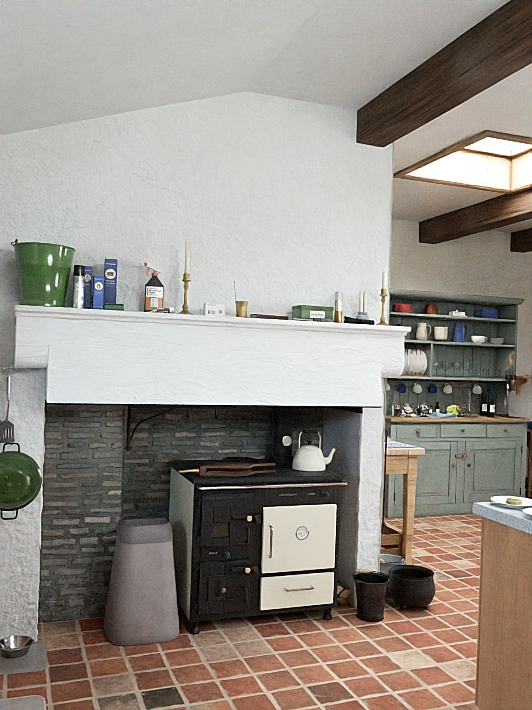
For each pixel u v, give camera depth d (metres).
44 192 3.299
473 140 4.238
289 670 3.096
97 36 2.441
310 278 3.783
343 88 3.565
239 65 3.197
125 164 3.430
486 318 6.746
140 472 3.994
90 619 3.604
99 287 3.171
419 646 3.404
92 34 2.413
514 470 6.671
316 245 3.793
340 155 3.839
